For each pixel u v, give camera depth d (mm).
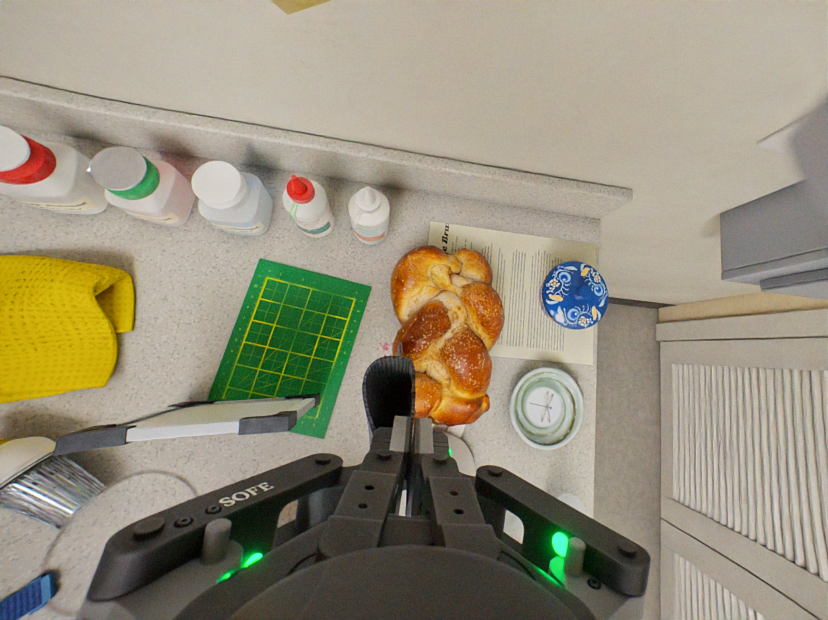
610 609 111
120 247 533
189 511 113
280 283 561
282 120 496
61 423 492
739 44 328
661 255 933
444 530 107
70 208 506
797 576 1034
